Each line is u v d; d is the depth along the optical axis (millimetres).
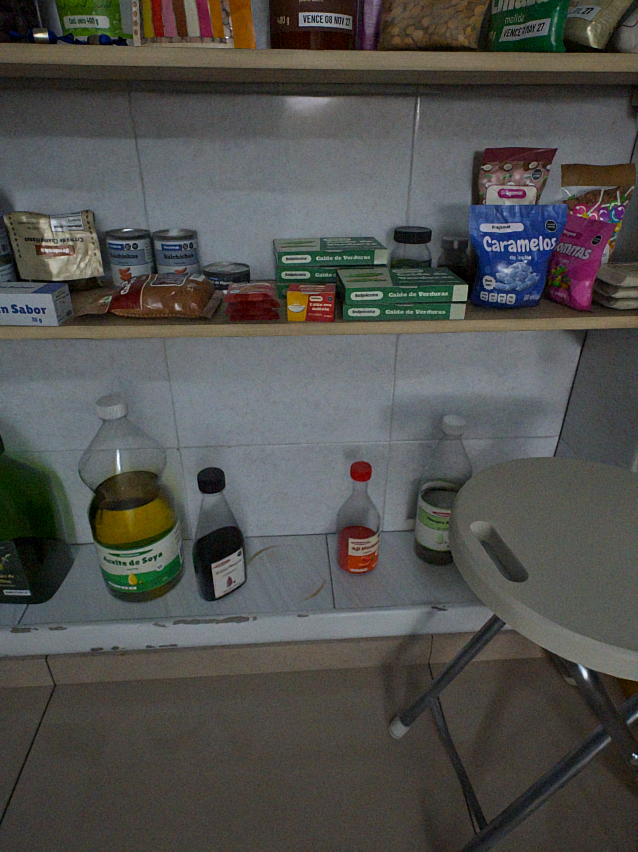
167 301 597
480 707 833
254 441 897
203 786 731
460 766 674
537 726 807
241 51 477
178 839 676
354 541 869
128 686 859
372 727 804
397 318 614
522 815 585
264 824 692
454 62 492
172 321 603
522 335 839
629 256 734
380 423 897
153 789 727
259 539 990
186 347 809
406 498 978
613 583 480
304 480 943
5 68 515
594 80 603
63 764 754
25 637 815
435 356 846
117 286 700
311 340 818
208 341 807
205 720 811
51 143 669
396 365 849
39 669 839
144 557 809
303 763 758
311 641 862
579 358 874
